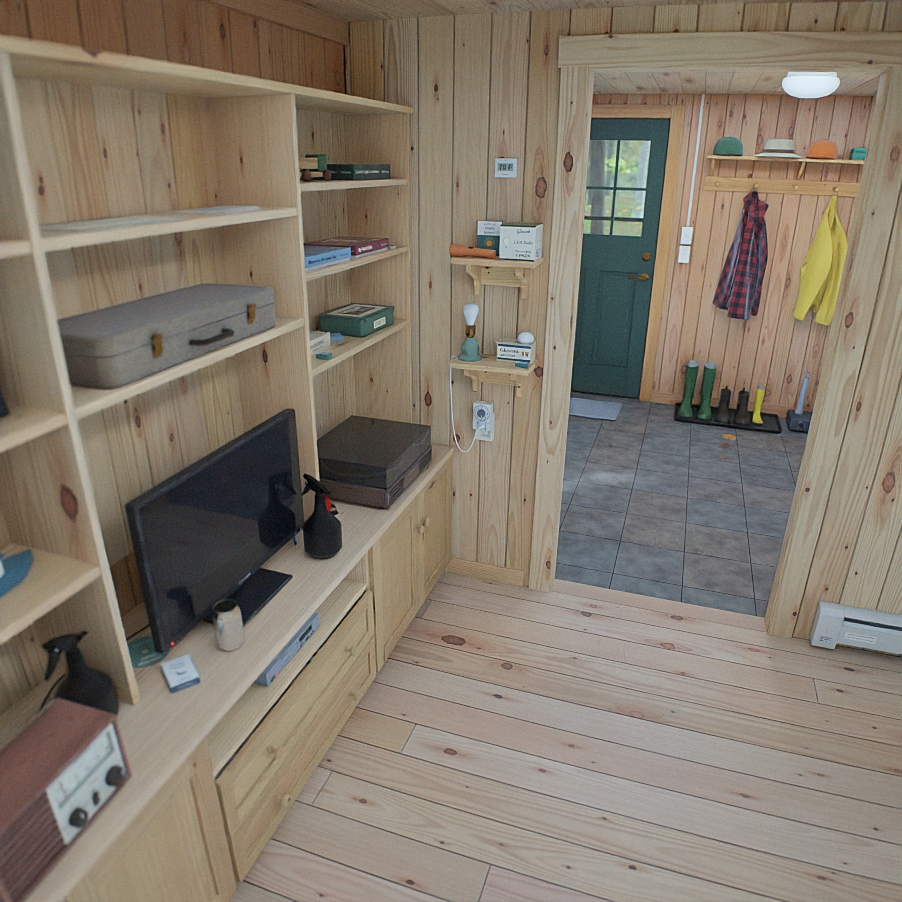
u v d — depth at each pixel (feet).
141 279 5.408
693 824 6.186
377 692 7.796
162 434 5.899
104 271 5.039
